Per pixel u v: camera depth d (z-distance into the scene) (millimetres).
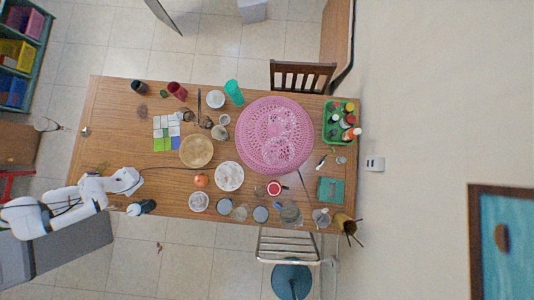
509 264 385
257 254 985
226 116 1154
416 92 711
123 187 1042
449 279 516
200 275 1756
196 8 2101
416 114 700
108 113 1180
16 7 1933
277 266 1731
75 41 2065
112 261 1779
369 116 1068
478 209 446
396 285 720
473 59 507
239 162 1134
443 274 535
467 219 467
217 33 2061
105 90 1200
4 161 1659
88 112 1183
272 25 2066
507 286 385
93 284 1755
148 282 1753
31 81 1948
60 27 2088
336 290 1306
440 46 620
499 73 443
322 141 1145
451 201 531
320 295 1642
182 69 2012
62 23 2094
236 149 1144
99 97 1194
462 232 493
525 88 393
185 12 2096
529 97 385
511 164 404
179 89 1093
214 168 1127
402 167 750
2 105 1919
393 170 805
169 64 2021
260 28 2063
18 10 1969
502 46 442
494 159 436
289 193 1109
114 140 1159
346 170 1122
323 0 2098
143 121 1171
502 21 447
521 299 362
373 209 934
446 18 607
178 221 1818
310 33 2050
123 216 1829
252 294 1731
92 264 1777
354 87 1334
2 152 1642
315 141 1146
